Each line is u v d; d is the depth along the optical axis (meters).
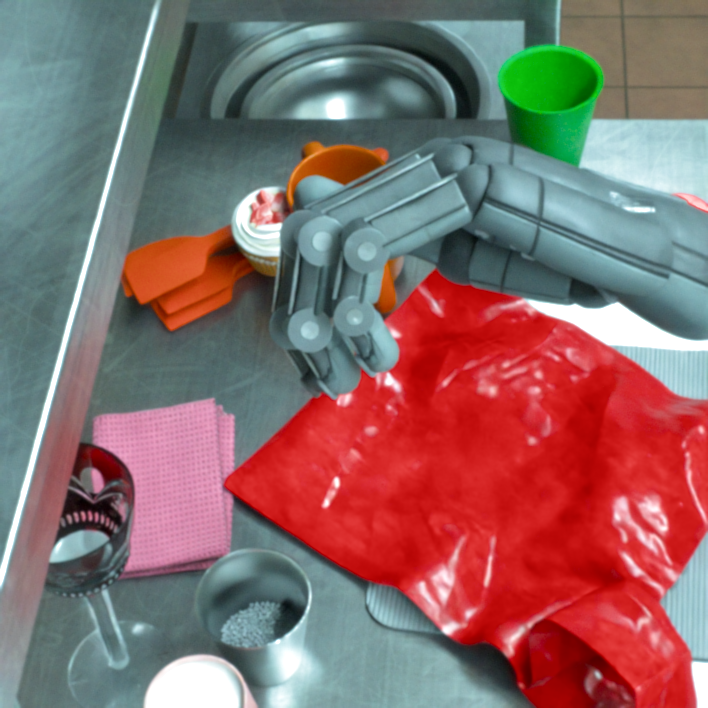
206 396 1.170
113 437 1.136
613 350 1.164
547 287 0.601
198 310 1.222
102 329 0.535
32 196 0.541
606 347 1.166
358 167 1.205
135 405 1.169
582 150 1.263
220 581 0.994
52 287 0.511
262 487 1.095
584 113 1.214
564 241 0.533
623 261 0.535
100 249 0.530
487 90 1.662
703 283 0.542
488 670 1.003
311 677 1.008
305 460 1.104
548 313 1.202
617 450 1.067
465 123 1.355
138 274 1.227
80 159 0.552
